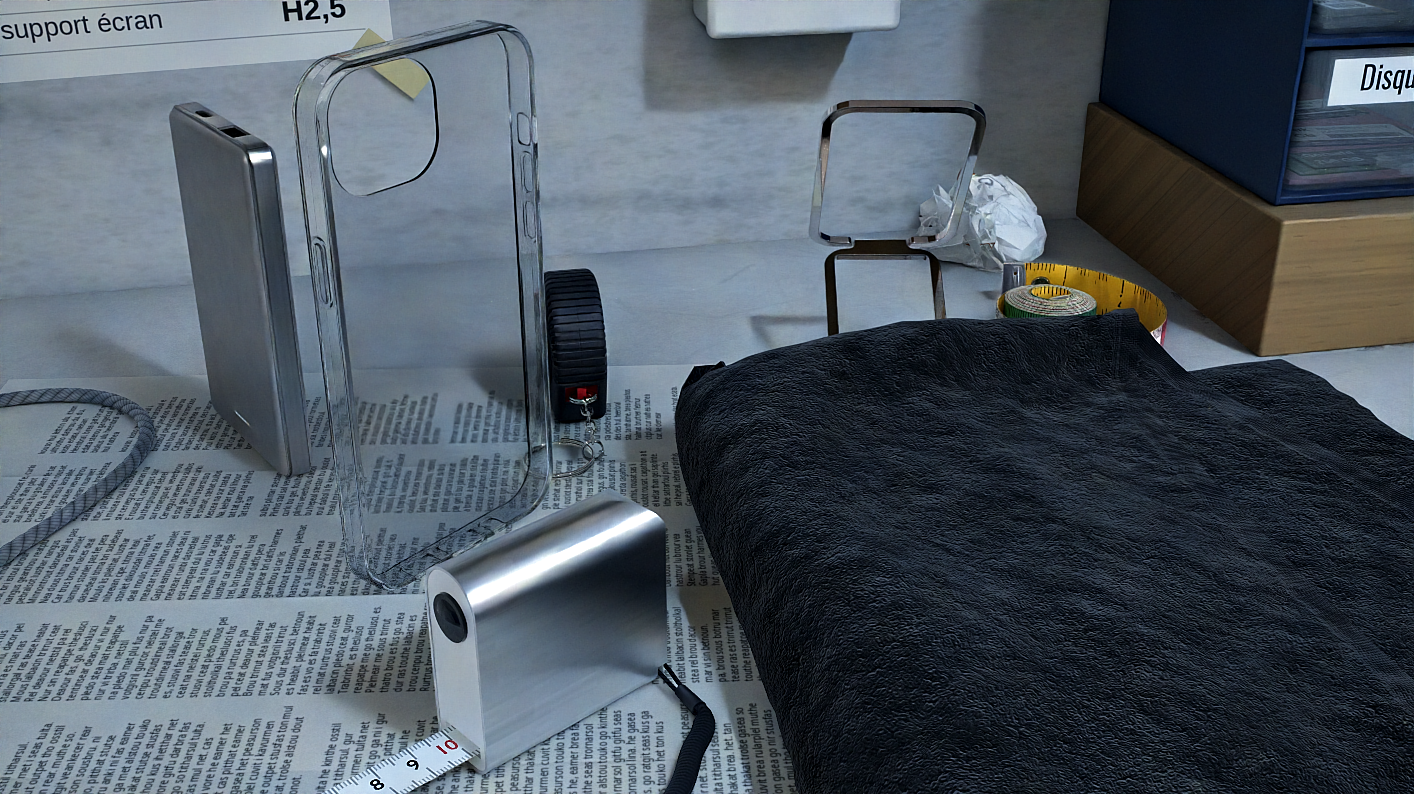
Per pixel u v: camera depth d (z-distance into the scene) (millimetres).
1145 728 323
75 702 380
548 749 365
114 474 477
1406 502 432
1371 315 573
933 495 412
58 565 438
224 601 422
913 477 420
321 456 498
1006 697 328
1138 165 649
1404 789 313
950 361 472
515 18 623
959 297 624
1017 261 645
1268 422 478
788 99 663
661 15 635
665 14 635
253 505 469
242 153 436
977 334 483
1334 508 430
